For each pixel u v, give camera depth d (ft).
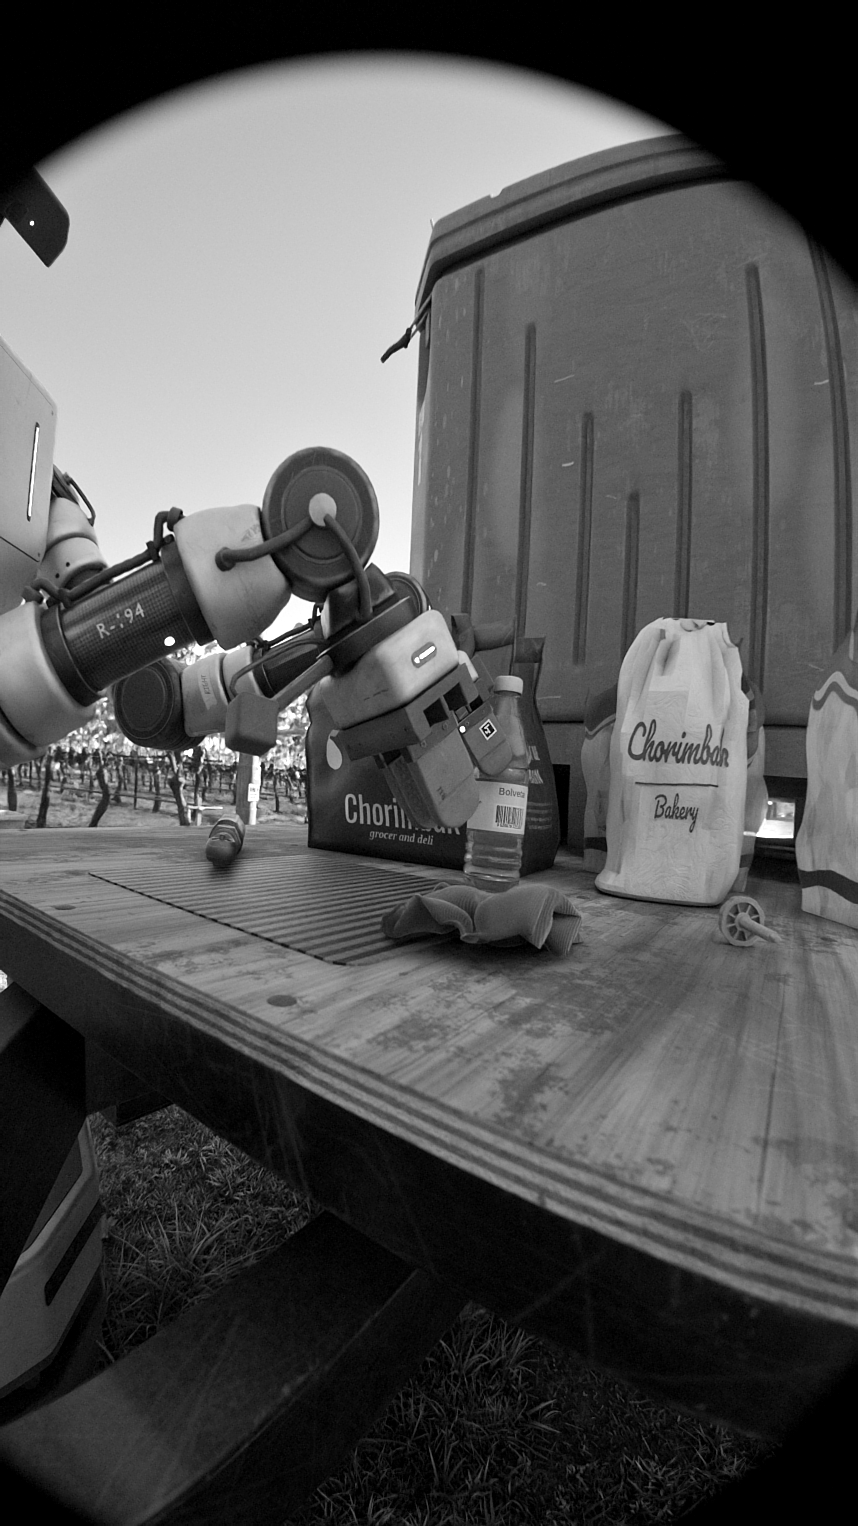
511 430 3.747
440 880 2.249
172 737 2.234
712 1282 0.506
